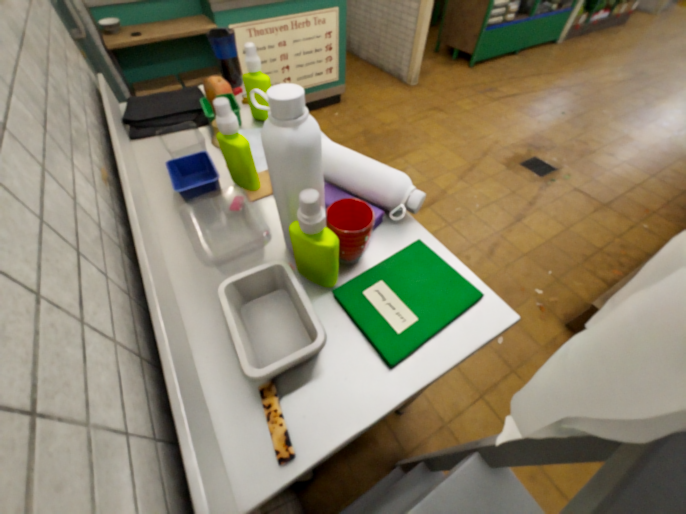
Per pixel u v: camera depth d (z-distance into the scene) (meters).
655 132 2.426
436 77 3.142
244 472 0.354
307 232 0.409
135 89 2.001
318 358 0.438
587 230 1.754
